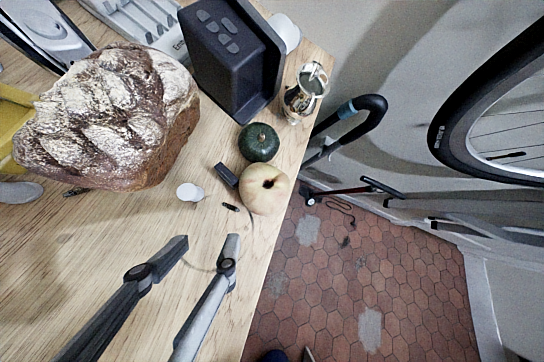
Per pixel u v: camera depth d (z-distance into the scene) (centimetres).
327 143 61.8
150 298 18.4
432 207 75.0
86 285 17.3
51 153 11.1
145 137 13.0
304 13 31.2
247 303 20.9
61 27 15.2
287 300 106.4
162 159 16.8
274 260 109.0
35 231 17.2
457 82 34.0
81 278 17.3
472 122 32.8
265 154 21.4
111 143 11.9
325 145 61.9
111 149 12.0
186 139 21.7
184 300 19.1
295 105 23.4
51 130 11.5
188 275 19.7
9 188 16.1
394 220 141.5
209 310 6.9
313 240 120.3
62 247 17.4
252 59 18.0
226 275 8.7
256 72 20.9
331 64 34.9
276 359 93.0
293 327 104.3
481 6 25.9
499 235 77.0
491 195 64.8
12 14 14.7
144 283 8.9
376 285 127.9
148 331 17.9
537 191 56.5
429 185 71.3
